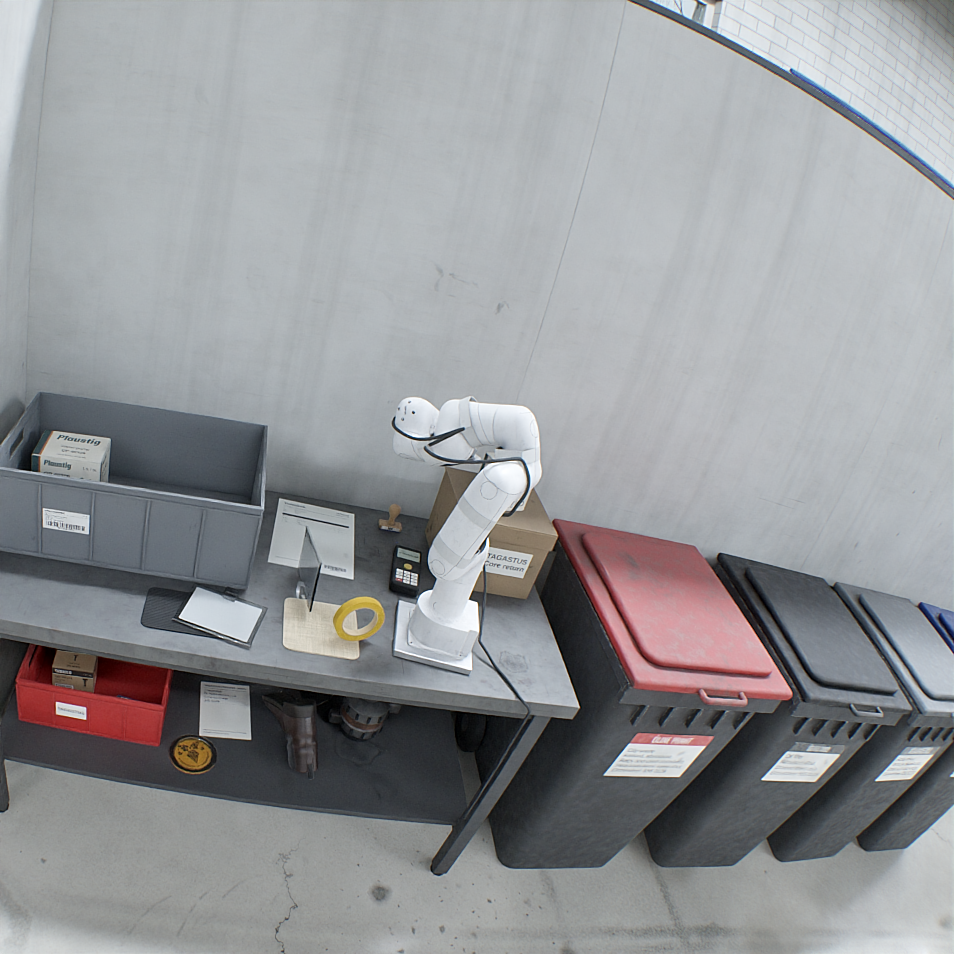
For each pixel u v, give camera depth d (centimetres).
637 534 196.0
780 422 179.3
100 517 155.0
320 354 183.7
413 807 190.7
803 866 203.0
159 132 153.5
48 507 154.1
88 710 188.9
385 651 154.4
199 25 137.9
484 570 158.5
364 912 184.6
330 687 148.1
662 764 166.0
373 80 142.8
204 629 150.2
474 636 150.4
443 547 133.5
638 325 169.7
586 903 191.3
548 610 195.0
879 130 296.5
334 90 145.1
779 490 192.2
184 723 204.2
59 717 192.3
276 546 179.6
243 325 180.7
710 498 196.8
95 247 170.8
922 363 158.6
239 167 157.5
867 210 137.2
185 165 157.9
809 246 147.8
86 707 188.9
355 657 150.9
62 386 193.5
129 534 157.1
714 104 132.3
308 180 158.2
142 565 161.2
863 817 187.9
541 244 161.2
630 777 169.6
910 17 239.1
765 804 179.0
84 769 185.4
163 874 186.5
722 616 163.4
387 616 164.2
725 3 282.6
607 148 144.6
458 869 199.2
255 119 150.5
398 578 171.6
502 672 152.9
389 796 192.9
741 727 157.9
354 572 176.1
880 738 166.2
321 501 200.7
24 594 151.1
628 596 163.6
